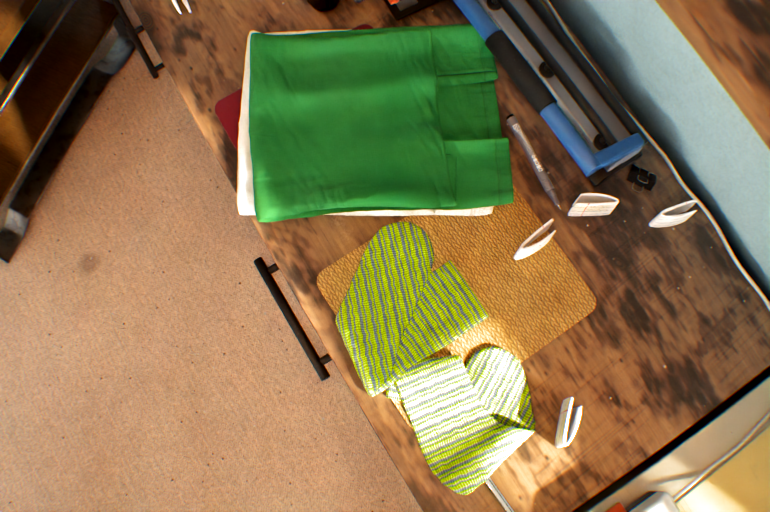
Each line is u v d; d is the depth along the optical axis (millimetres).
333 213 865
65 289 1601
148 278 1609
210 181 1669
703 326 831
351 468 1501
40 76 1565
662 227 863
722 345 824
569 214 862
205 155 1687
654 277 847
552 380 815
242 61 922
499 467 790
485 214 858
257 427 1523
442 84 903
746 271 882
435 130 875
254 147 858
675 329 830
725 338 827
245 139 872
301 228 863
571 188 876
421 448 794
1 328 1577
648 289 843
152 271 1613
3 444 1507
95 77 1711
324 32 901
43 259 1620
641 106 917
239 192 860
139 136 1700
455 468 776
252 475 1496
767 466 802
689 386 812
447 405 799
